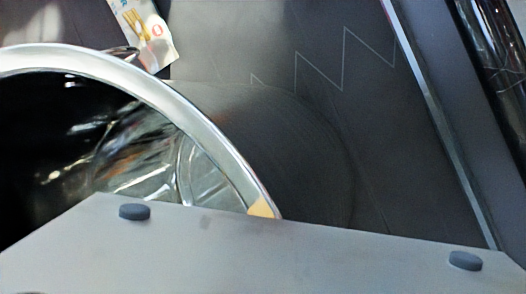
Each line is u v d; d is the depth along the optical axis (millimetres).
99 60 186
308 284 79
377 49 365
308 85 388
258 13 393
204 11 410
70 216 95
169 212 105
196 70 421
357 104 376
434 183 365
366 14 364
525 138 317
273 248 92
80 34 457
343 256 93
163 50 418
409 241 107
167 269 77
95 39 452
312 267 86
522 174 329
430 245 106
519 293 87
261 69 400
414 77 336
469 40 324
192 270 78
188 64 422
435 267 94
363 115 376
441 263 96
